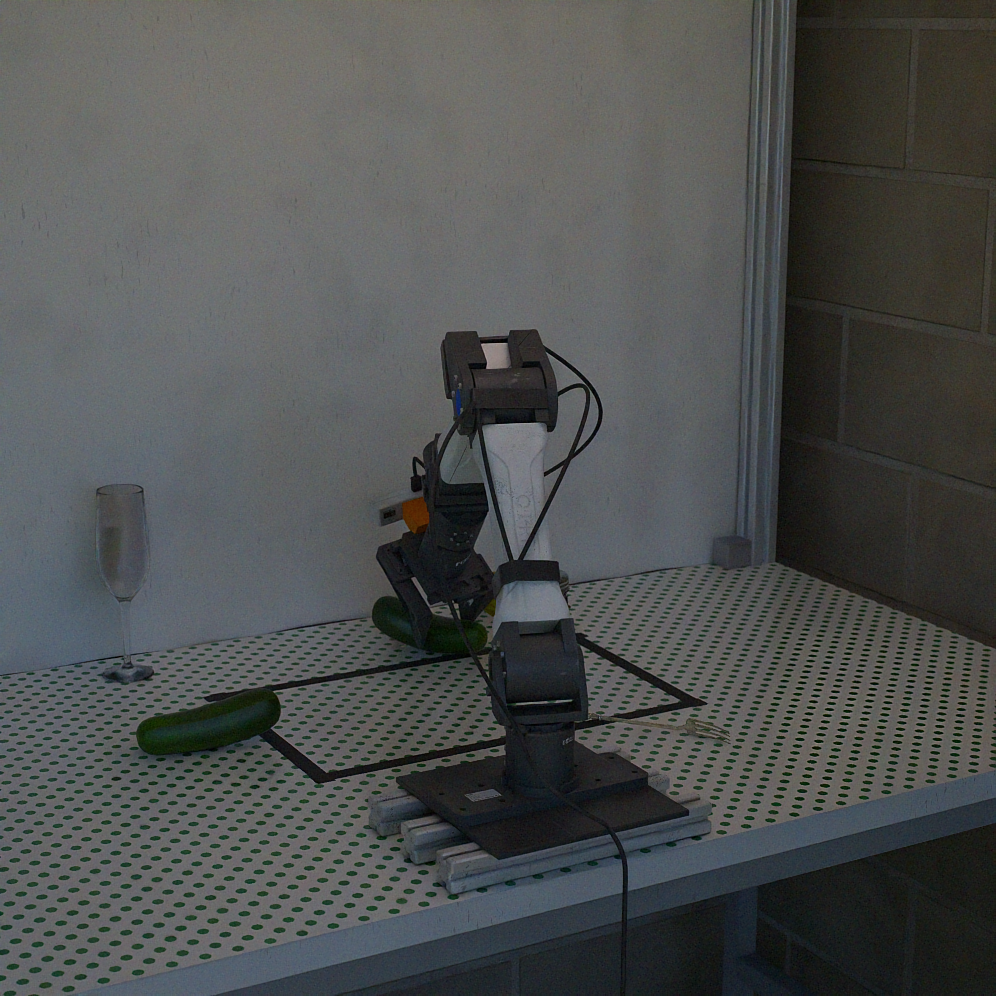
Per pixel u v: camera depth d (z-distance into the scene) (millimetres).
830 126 2578
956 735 1995
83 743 1964
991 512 2397
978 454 2403
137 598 2230
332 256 2260
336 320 2280
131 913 1590
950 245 2403
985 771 1899
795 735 1994
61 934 1552
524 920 1666
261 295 2223
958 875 2527
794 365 2711
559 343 2439
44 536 2156
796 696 2110
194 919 1580
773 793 1844
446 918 1613
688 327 2531
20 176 2059
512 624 1720
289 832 1751
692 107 2461
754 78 2485
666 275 2501
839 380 2628
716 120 2484
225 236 2188
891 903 2656
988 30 2304
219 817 1783
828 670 2195
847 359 2605
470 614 2242
